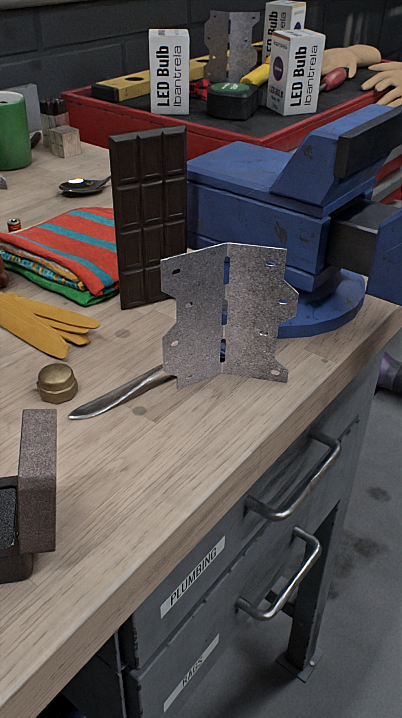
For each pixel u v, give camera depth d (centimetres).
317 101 112.8
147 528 39.8
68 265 60.8
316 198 50.9
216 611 62.5
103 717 61.0
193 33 134.9
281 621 130.7
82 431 47.1
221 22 117.7
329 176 49.3
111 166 52.7
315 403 53.4
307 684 120.4
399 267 49.4
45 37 106.3
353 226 52.7
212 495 42.8
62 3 106.6
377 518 153.2
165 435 46.8
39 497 32.8
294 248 55.1
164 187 56.0
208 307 48.4
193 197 59.9
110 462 44.5
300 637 116.5
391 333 64.8
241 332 50.3
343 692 119.4
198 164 58.9
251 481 47.9
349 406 73.7
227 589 62.7
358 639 127.9
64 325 57.0
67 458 44.8
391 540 147.9
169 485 42.8
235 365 52.4
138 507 41.2
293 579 68.6
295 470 66.1
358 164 48.7
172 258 44.0
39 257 63.3
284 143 97.7
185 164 55.8
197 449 45.7
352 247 53.6
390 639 128.0
